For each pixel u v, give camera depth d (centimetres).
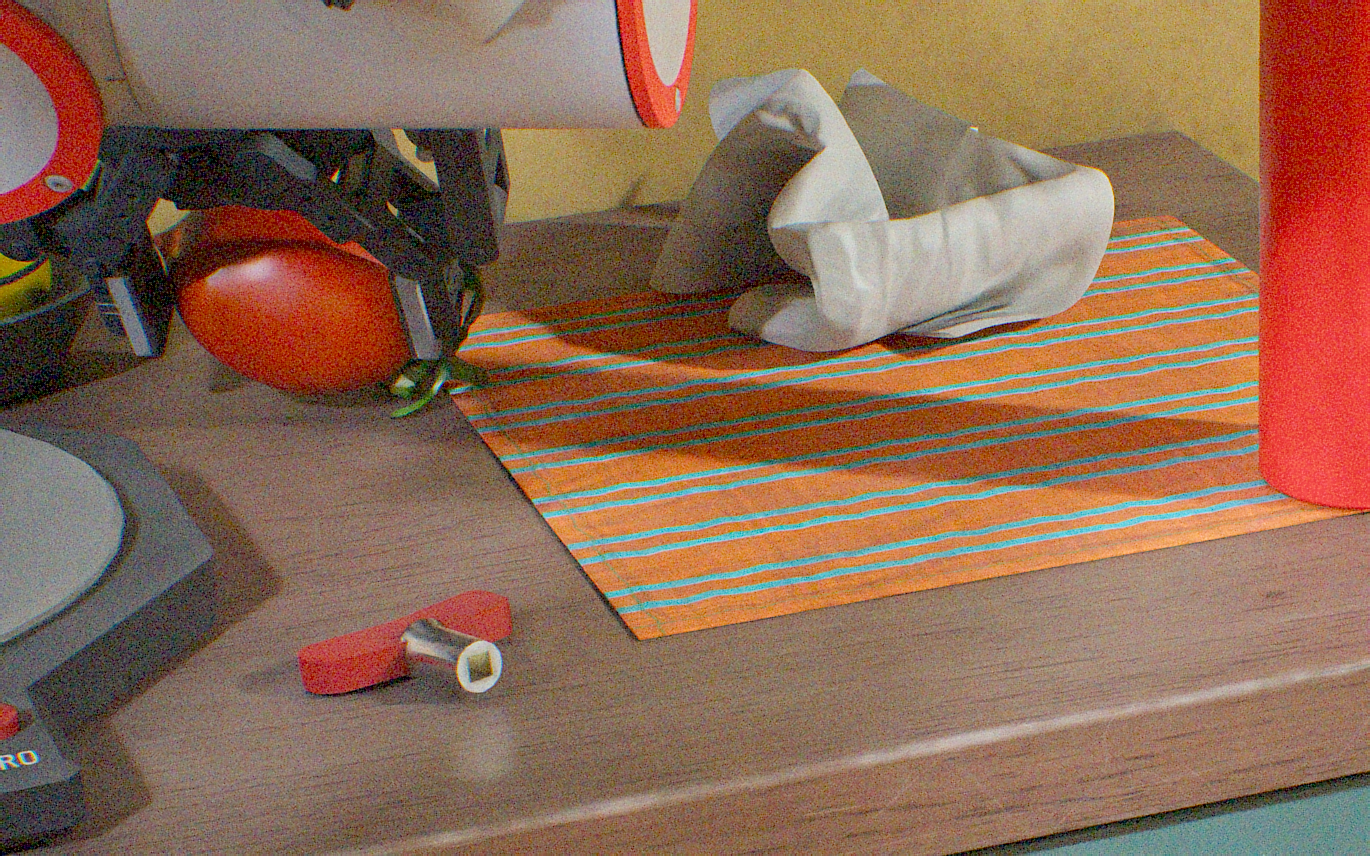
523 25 74.1
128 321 104.4
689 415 106.3
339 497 101.8
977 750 87.6
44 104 75.8
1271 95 95.5
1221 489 100.2
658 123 76.6
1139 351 109.8
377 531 99.6
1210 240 119.0
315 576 97.0
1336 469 98.0
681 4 78.8
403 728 88.7
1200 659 90.8
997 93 127.4
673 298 115.3
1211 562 96.0
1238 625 92.5
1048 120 128.4
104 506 94.7
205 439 106.0
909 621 93.3
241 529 100.0
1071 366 108.9
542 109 76.0
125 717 89.7
